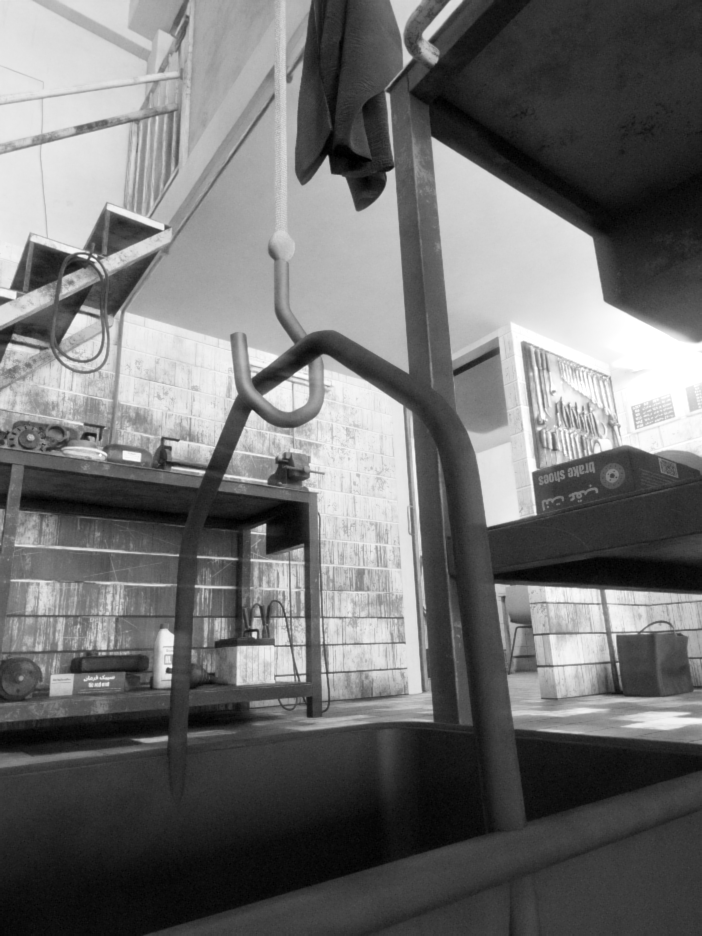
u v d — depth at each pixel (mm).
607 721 1891
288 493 2561
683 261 903
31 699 1953
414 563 3805
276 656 3086
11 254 2802
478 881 155
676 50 756
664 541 438
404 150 747
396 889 141
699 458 708
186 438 3092
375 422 3905
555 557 499
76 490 2453
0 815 308
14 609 2455
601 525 469
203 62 2467
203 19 2554
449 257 2744
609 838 190
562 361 3472
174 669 376
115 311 2932
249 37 2083
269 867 375
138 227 2393
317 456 3559
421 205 715
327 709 2573
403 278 712
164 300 2981
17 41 3108
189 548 392
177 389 3131
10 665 1902
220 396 3272
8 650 2408
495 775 178
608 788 330
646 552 733
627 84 799
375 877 141
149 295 2936
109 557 2724
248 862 369
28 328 2634
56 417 2739
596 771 338
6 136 2949
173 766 361
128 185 3185
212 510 2866
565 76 785
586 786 340
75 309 2508
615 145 896
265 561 3184
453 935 155
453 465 209
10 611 2445
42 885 307
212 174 2222
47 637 2500
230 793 377
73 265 2233
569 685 2835
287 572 3246
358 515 3631
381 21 1264
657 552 737
